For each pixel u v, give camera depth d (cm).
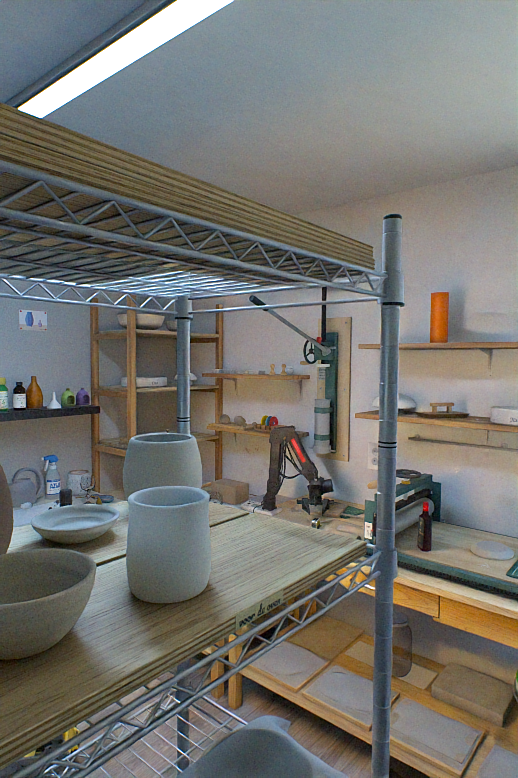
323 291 261.1
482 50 133.6
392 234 68.0
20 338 265.1
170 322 311.5
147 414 329.6
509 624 156.0
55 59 139.3
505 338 217.4
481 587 164.6
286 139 188.6
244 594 53.1
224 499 292.9
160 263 62.2
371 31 126.3
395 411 69.6
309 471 241.2
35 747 34.1
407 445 247.6
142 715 228.8
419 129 179.5
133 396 272.1
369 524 192.3
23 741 33.4
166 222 39.5
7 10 119.8
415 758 179.7
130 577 51.8
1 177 33.0
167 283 76.4
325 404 260.9
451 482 234.4
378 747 72.0
